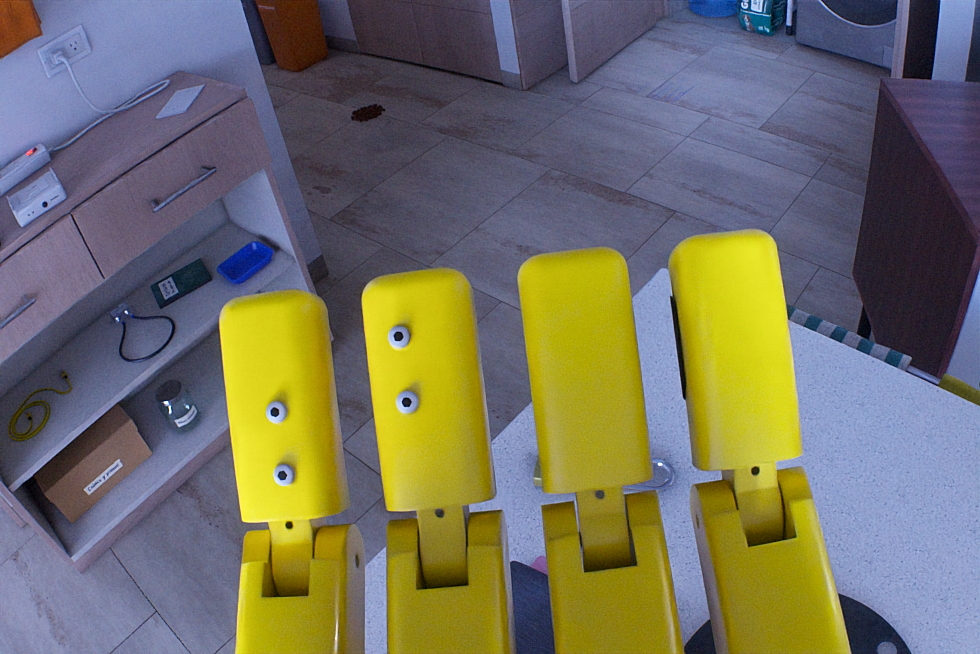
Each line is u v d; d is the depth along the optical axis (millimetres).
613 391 91
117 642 1472
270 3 3334
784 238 2132
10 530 1737
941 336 1015
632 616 83
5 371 1576
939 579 584
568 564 88
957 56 1725
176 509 1736
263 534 97
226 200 1889
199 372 1936
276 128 1973
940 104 1106
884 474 677
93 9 1440
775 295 91
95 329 1712
